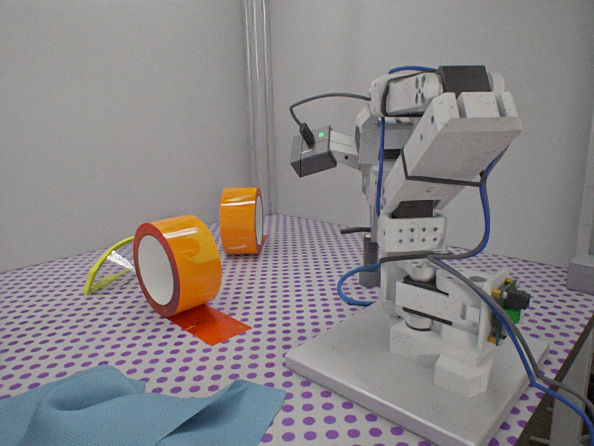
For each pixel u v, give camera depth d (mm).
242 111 909
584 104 552
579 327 439
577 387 579
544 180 598
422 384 330
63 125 663
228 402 334
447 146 273
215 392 349
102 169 715
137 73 736
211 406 330
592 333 558
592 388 1204
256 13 850
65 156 672
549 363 379
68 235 691
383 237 379
